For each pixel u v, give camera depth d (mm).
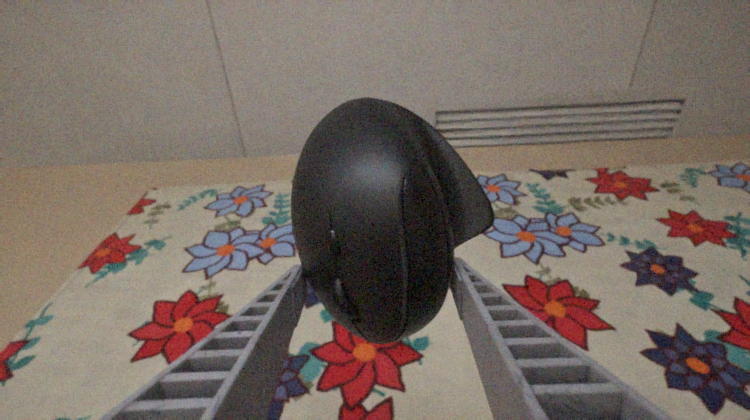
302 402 420
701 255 577
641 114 1309
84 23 1138
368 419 402
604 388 93
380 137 162
